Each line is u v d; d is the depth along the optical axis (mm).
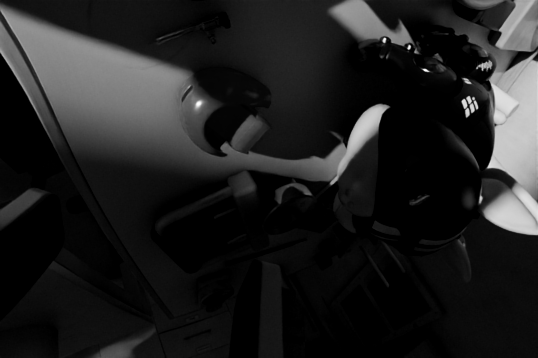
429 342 710
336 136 293
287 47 189
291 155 283
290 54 195
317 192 363
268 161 274
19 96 442
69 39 119
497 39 268
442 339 687
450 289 641
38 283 245
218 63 176
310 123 261
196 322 1495
